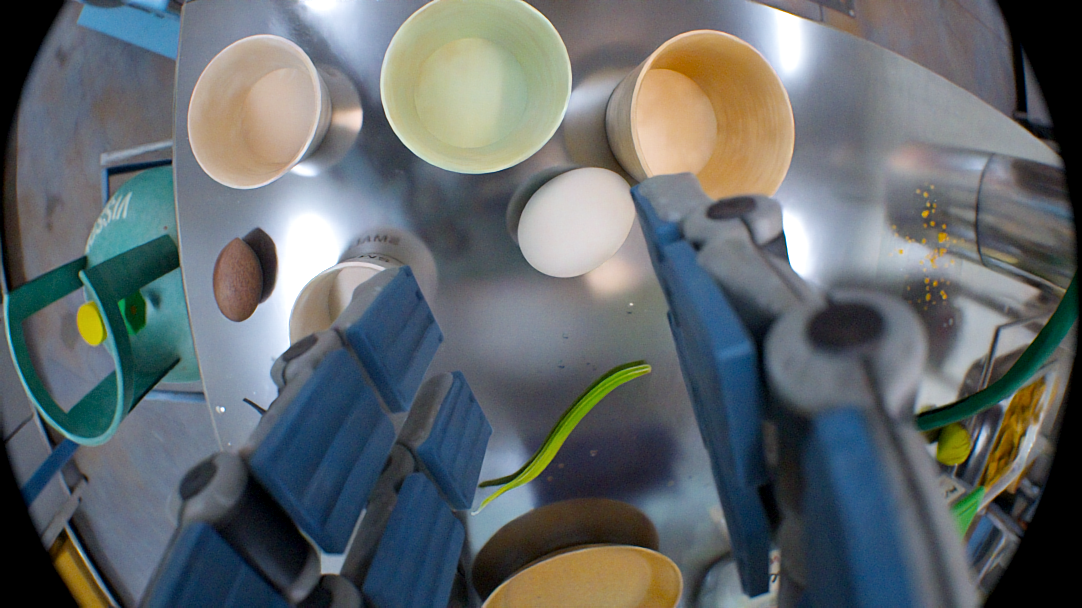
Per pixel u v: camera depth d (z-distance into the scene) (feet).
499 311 0.822
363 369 0.289
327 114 0.636
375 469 0.246
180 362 1.674
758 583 0.185
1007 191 0.837
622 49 0.733
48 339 3.088
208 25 0.604
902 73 0.816
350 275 0.753
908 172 0.885
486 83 0.707
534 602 1.018
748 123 0.699
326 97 0.615
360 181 0.729
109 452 3.519
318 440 0.209
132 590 4.048
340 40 0.661
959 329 1.068
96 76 2.607
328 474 0.207
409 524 0.257
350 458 0.230
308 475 0.197
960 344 1.088
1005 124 0.916
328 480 0.206
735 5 0.733
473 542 0.951
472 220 0.774
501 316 0.824
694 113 0.766
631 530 1.009
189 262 0.710
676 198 0.257
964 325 1.070
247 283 0.668
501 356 0.844
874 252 0.922
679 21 0.730
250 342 0.766
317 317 0.714
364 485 0.229
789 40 0.764
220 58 0.506
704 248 0.196
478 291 0.807
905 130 0.855
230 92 0.593
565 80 0.574
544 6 0.696
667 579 1.018
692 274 0.184
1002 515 4.409
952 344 1.076
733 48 0.590
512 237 0.792
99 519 3.696
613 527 0.997
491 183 0.763
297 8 0.631
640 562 1.028
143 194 1.530
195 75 0.625
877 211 0.895
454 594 0.879
